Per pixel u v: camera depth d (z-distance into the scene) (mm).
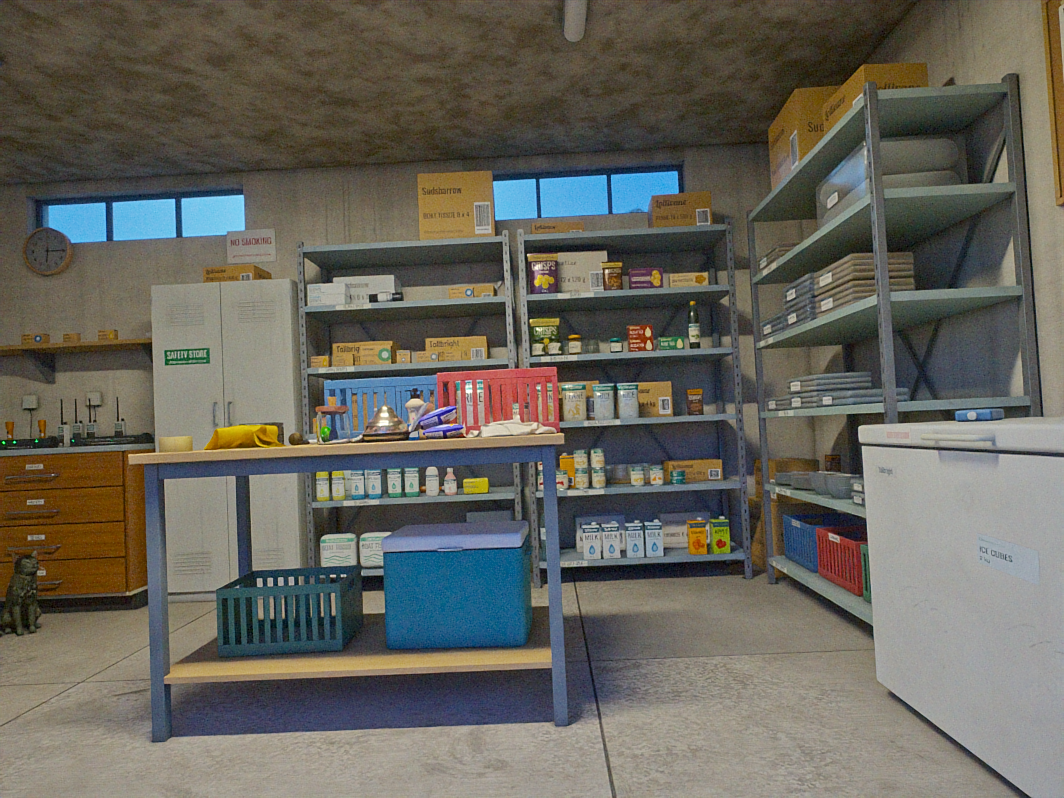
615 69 3317
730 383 4244
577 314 4277
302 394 3833
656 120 3898
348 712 2191
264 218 4337
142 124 3648
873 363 3421
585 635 2885
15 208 4372
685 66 3320
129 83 3232
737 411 3781
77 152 3952
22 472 3688
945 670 1747
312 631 2211
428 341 4024
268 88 3338
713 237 3970
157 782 1794
